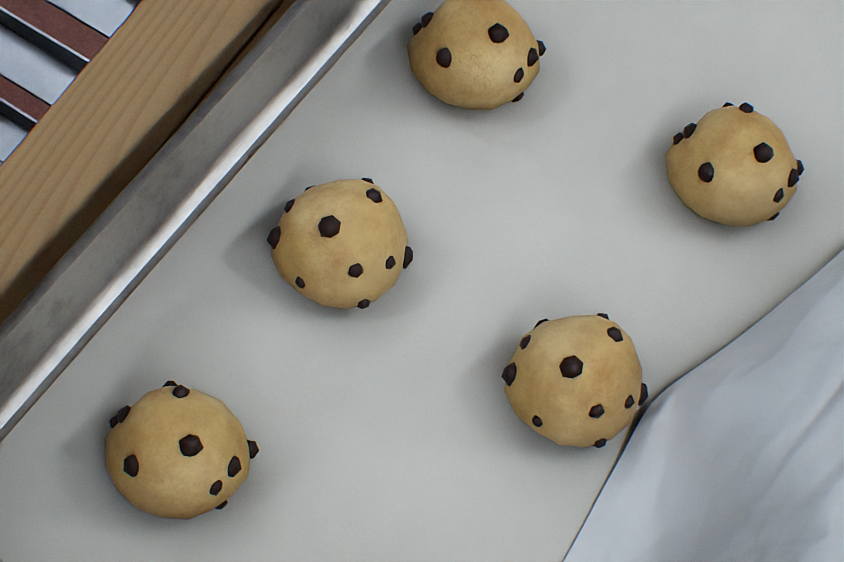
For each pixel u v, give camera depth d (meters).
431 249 0.753
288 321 0.736
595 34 0.798
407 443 0.720
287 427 0.719
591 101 0.785
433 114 0.776
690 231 0.765
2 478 0.701
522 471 0.719
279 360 0.729
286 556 0.699
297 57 0.776
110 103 0.772
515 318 0.744
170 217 0.750
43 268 0.741
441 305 0.744
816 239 0.768
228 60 0.784
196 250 0.744
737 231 0.767
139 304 0.733
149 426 0.678
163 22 0.789
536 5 0.801
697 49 0.799
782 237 0.767
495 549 0.706
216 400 0.699
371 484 0.713
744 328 0.750
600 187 0.770
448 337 0.739
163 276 0.738
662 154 0.778
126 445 0.682
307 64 0.782
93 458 0.708
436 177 0.765
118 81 0.776
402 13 0.794
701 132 0.750
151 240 0.745
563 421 0.705
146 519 0.700
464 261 0.752
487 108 0.768
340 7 0.785
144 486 0.680
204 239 0.746
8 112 1.491
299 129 0.768
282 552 0.699
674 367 0.741
